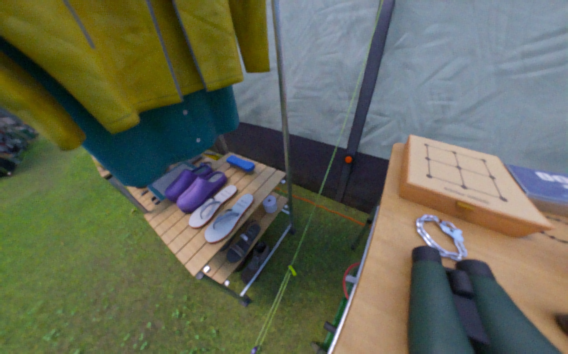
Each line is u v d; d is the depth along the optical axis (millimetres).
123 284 828
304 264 868
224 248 637
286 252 929
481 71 456
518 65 413
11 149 2635
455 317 131
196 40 264
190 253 462
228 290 555
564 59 382
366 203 1015
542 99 412
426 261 185
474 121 516
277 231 1037
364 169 887
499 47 419
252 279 741
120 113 182
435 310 140
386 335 163
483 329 131
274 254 926
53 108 154
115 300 762
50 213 1317
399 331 164
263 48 355
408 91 606
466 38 448
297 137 1055
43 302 764
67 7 133
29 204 1440
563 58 382
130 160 307
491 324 129
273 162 1337
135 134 317
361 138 807
